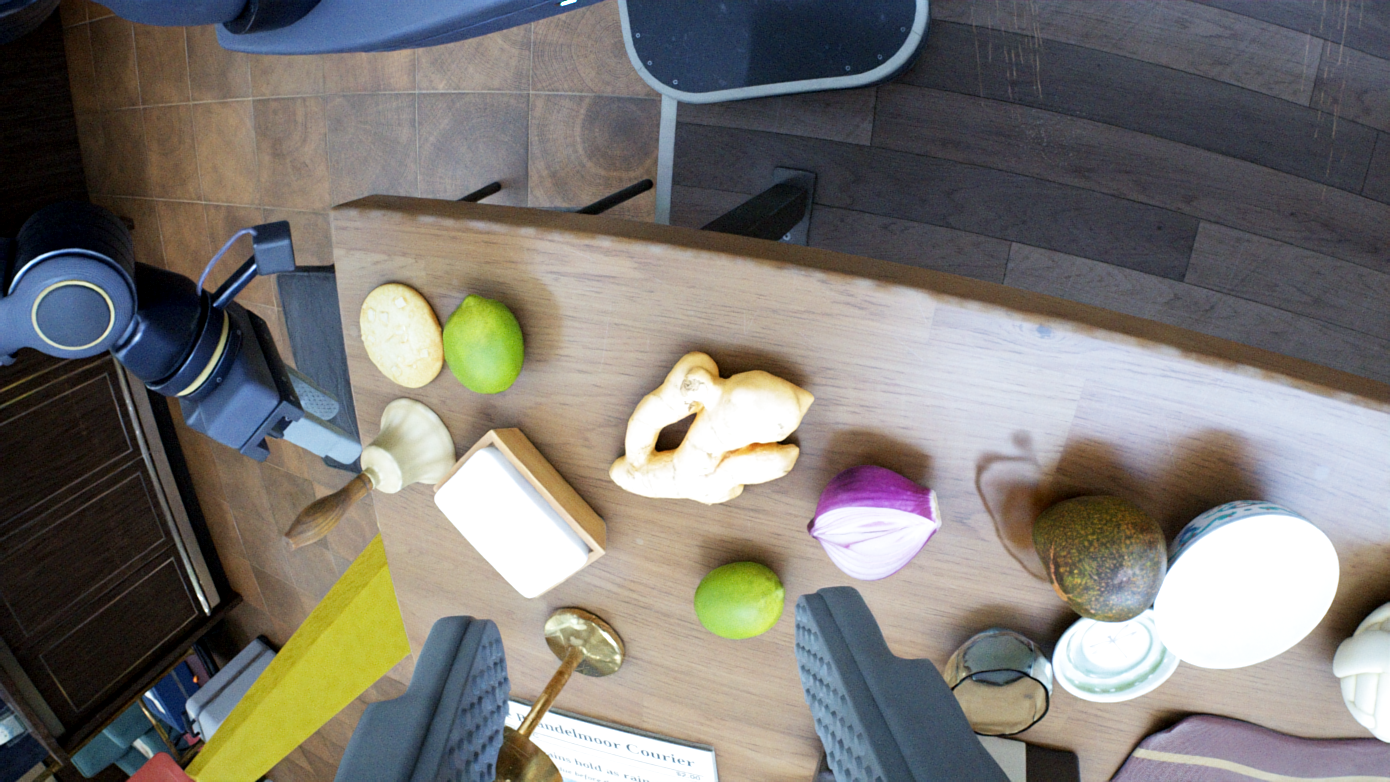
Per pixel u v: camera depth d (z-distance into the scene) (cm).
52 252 24.7
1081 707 48.1
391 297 50.1
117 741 338.5
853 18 90.3
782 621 53.0
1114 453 39.2
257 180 169.4
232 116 162.8
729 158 130.0
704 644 56.8
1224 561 38.4
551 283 46.4
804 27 93.0
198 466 244.3
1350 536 35.6
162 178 182.7
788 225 116.0
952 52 109.0
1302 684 41.0
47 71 171.2
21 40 158.9
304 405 47.2
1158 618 36.9
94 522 203.5
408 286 50.5
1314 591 33.3
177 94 166.1
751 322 43.2
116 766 399.4
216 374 35.2
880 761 7.6
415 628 70.5
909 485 40.7
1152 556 32.9
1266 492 36.6
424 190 153.8
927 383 41.4
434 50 137.4
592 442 51.1
